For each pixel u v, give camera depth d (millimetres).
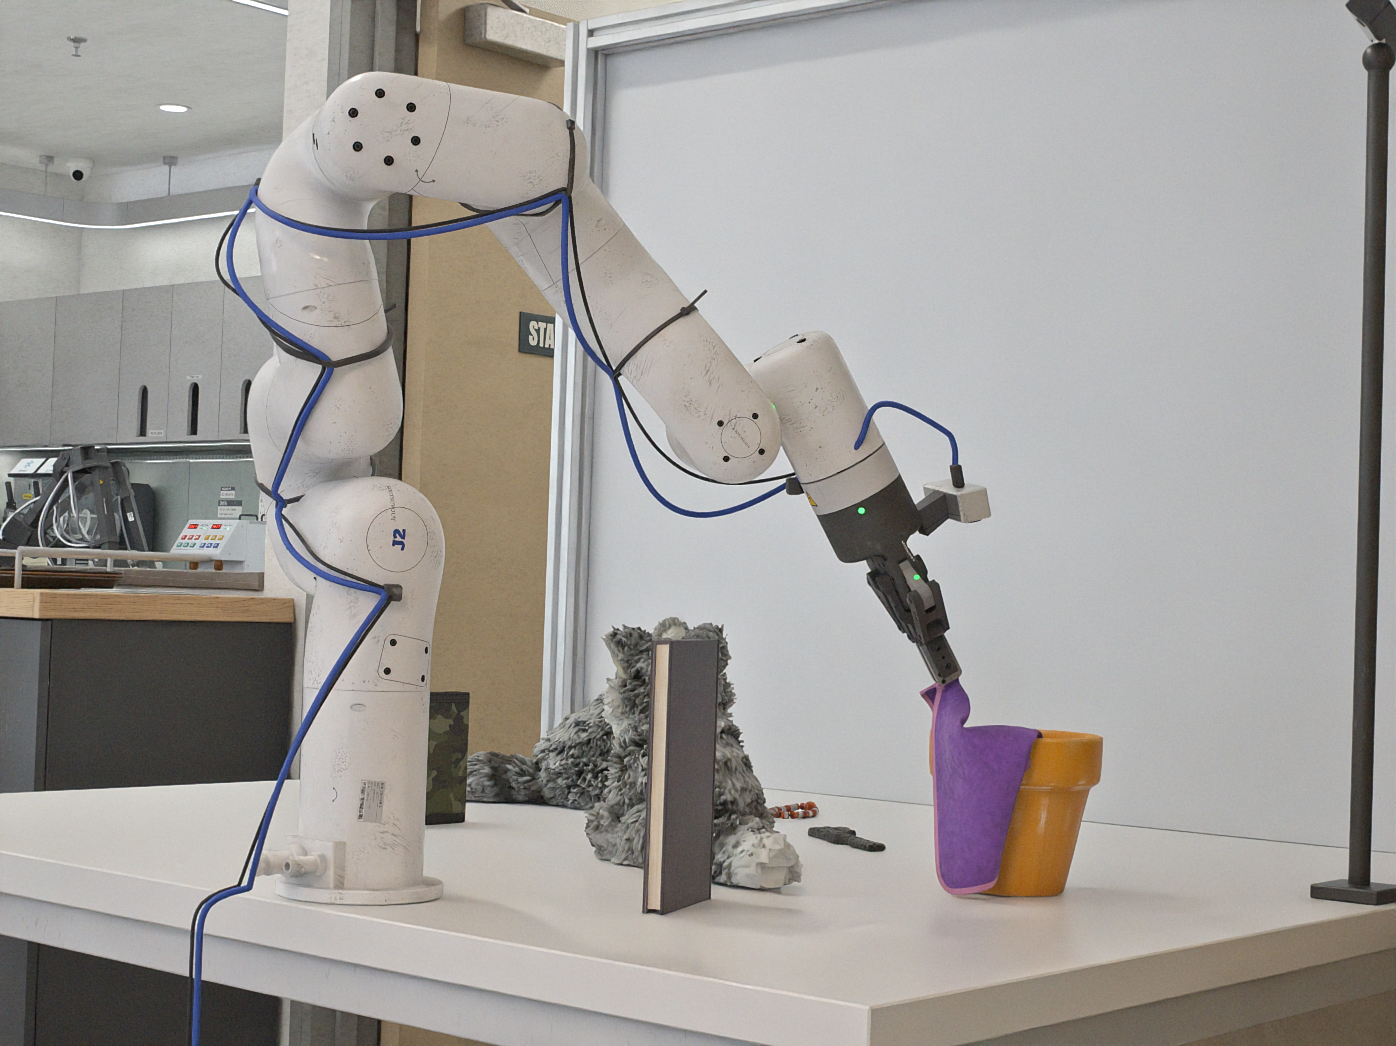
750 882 1830
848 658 2749
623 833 1975
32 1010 3347
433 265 3773
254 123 8803
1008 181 2632
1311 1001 1779
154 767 3509
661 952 1505
